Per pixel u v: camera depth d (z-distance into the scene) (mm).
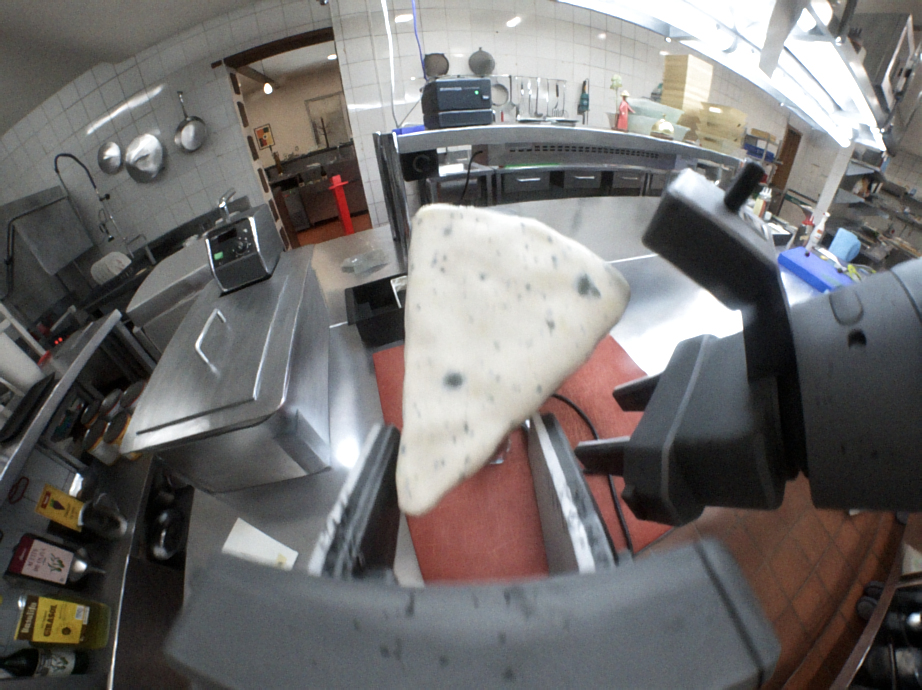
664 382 136
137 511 599
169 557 738
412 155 679
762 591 622
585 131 611
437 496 77
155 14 561
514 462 402
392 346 664
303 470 433
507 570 299
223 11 857
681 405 112
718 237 61
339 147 3550
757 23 282
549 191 2752
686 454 96
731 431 80
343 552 51
